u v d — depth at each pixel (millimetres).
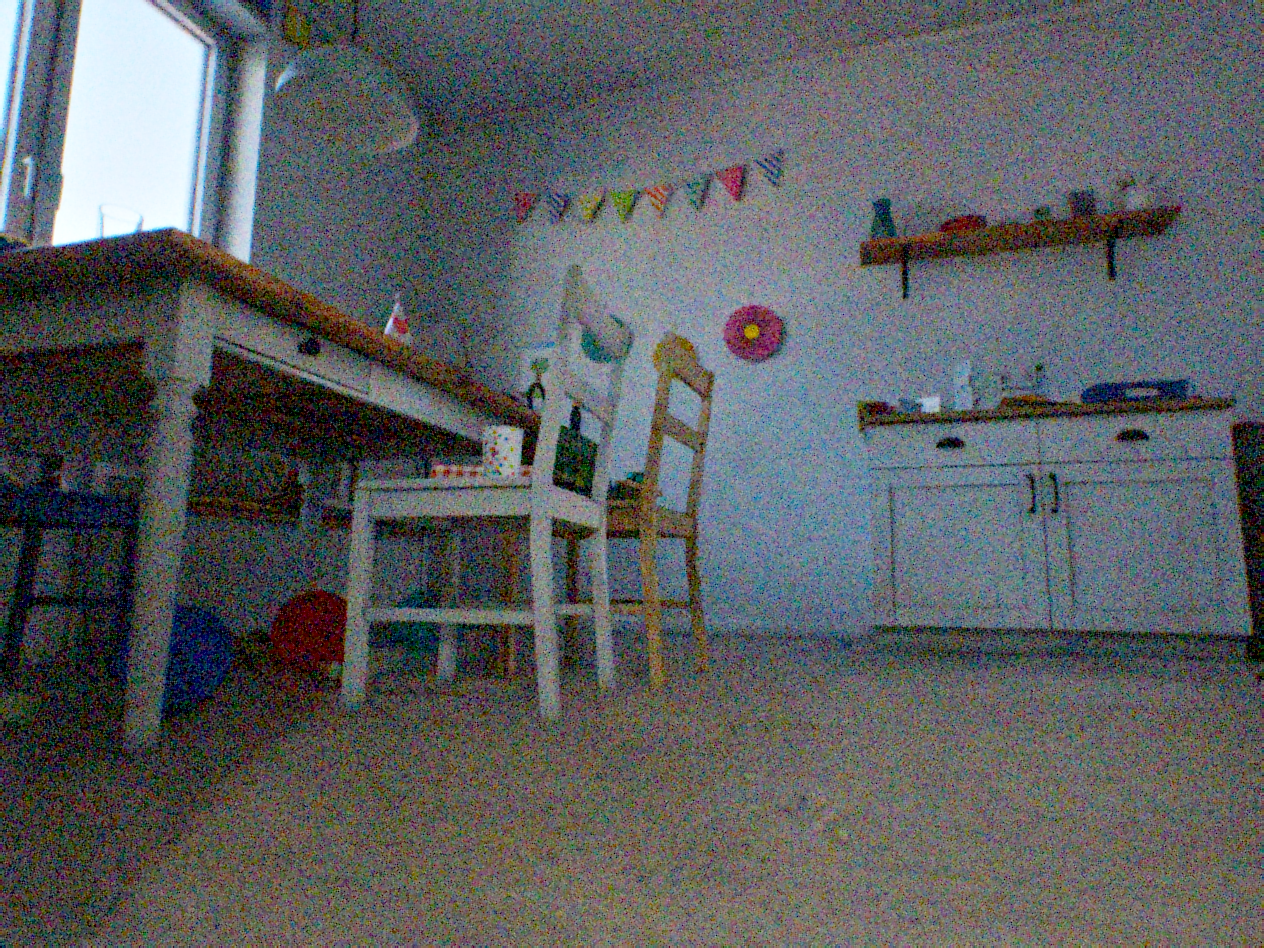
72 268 1149
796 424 3456
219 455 2228
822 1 3313
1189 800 914
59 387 1685
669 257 3756
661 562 3552
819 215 3561
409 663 2264
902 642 2859
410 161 4106
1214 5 3185
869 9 3357
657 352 3679
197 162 2990
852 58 3614
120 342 1204
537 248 3984
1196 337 3034
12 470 1939
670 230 3774
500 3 3341
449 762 1067
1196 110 3149
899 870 685
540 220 4002
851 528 3322
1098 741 1247
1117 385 2714
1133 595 2615
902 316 3384
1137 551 2630
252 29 3112
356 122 2310
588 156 3971
